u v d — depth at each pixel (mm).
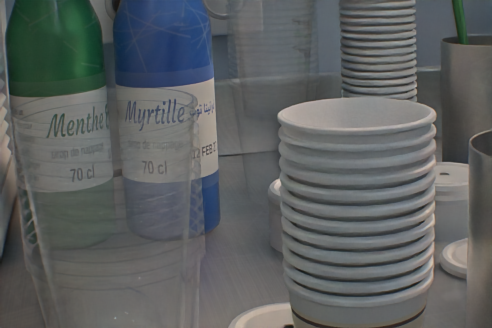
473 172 438
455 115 833
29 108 675
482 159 426
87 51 678
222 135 976
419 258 392
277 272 646
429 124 381
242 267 658
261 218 768
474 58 805
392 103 424
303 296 397
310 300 394
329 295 390
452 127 840
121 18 687
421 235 388
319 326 398
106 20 937
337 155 373
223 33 963
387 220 379
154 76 683
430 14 1012
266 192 842
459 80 821
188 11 683
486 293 438
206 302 598
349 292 384
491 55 799
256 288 619
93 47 683
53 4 663
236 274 645
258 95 973
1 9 787
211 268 659
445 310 566
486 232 431
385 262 384
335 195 375
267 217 769
